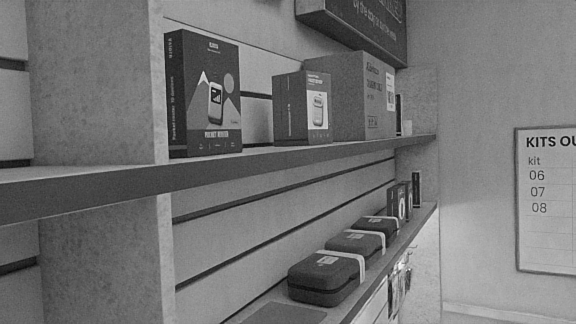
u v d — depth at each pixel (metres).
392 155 2.069
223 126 0.547
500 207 1.891
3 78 0.442
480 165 1.926
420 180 1.900
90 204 0.304
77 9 0.413
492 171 1.901
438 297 2.036
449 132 1.990
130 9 0.372
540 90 1.786
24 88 0.462
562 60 1.740
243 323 0.783
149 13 0.360
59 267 0.455
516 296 1.876
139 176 0.347
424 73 2.016
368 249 1.061
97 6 0.396
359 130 1.030
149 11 0.360
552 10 1.749
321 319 0.785
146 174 0.354
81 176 0.298
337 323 0.775
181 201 0.691
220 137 0.541
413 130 2.058
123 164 0.388
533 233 1.818
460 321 2.008
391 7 1.772
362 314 1.591
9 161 0.456
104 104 0.398
